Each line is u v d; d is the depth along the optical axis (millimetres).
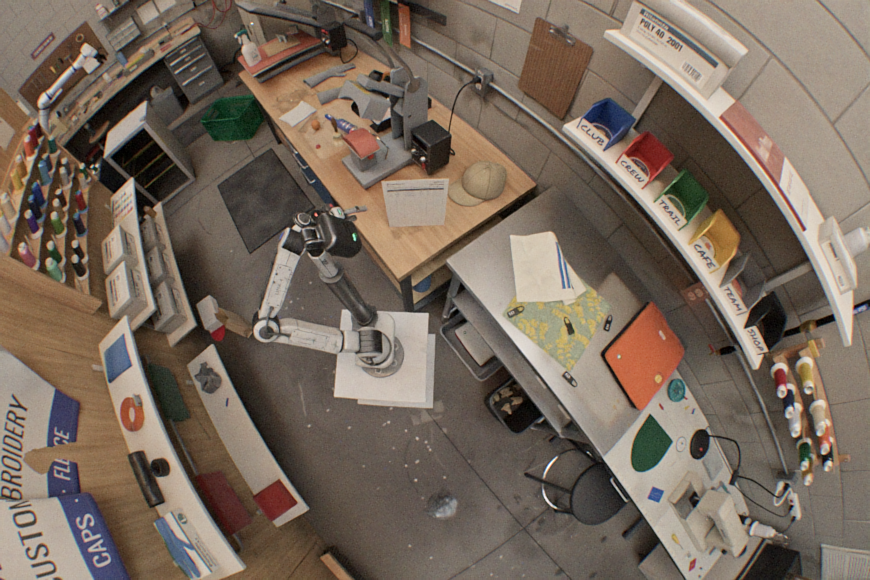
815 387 384
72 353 688
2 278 406
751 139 312
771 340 457
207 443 1243
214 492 953
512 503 1564
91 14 1082
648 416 1008
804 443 422
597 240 1092
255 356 1859
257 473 1310
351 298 733
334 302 1968
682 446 954
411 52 1328
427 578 1410
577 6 556
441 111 1417
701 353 911
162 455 738
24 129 530
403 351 1100
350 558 1455
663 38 334
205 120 2290
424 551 1476
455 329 1903
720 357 820
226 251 2103
